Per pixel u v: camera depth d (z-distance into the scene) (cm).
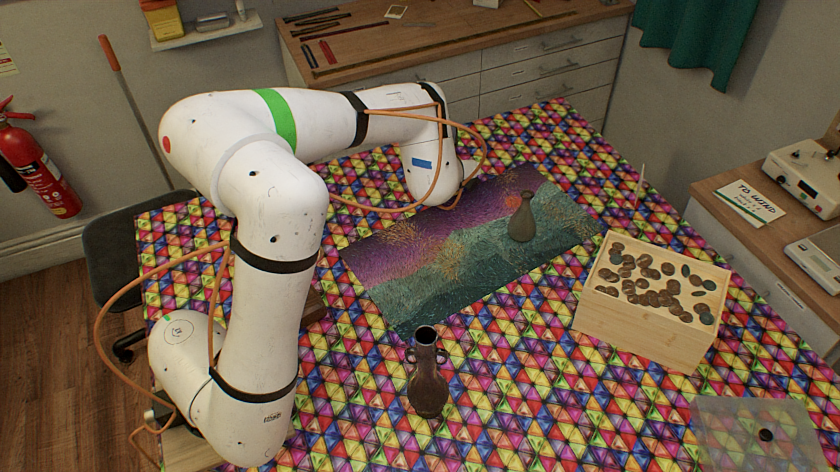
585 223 146.7
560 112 178.5
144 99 226.4
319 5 228.4
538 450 108.5
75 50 204.1
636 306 111.7
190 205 155.2
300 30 214.9
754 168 158.6
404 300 132.1
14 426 208.8
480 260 139.4
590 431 110.7
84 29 200.7
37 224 244.6
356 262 140.0
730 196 150.8
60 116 217.8
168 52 217.7
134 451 201.7
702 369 118.8
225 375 81.1
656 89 230.1
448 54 205.1
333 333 127.1
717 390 115.5
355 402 116.0
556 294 132.5
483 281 135.2
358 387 118.2
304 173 68.5
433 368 102.0
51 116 216.4
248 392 80.7
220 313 131.4
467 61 212.9
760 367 118.6
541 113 178.4
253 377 79.8
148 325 129.6
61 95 212.7
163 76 223.2
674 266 120.9
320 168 163.9
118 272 189.4
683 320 111.6
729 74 181.0
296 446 110.2
